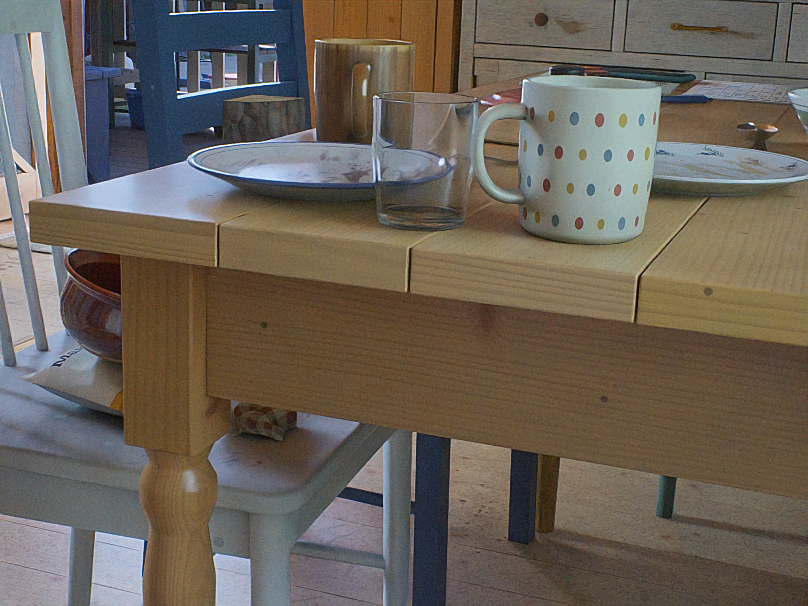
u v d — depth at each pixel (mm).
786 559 2009
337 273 739
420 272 720
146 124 1688
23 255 1407
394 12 3394
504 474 2299
